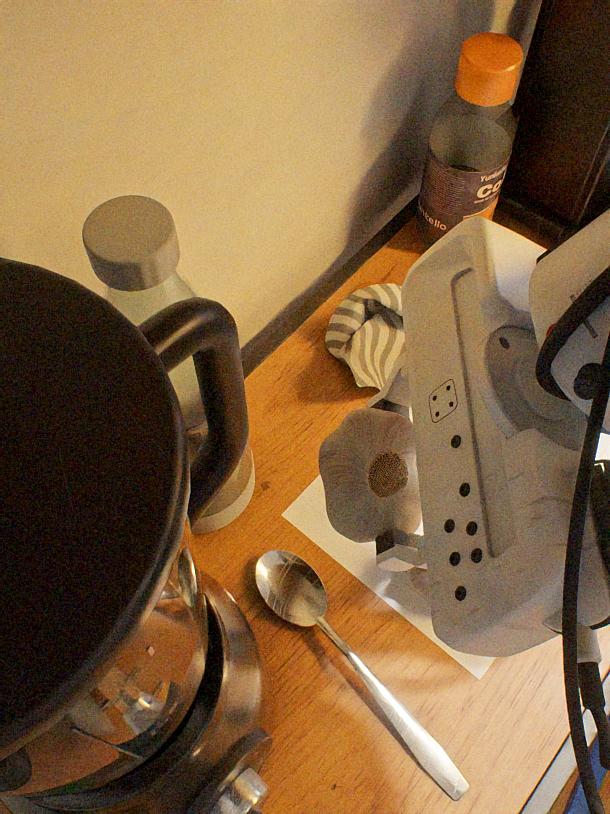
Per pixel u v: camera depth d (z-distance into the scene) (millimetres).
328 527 577
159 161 451
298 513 582
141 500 187
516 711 514
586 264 274
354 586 555
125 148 423
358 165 653
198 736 365
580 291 273
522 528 301
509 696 519
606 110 595
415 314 402
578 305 265
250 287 627
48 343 209
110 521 184
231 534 574
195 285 560
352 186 667
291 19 471
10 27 327
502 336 340
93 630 172
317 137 574
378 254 705
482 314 354
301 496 589
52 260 428
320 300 680
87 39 361
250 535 574
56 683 167
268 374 642
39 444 193
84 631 172
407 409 430
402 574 559
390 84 615
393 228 721
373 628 541
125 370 205
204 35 420
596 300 260
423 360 385
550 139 646
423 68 644
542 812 486
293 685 522
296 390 635
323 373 643
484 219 366
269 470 599
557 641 537
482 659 530
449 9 620
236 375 293
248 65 464
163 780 358
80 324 212
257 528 576
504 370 330
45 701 165
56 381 202
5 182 372
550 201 691
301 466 601
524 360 337
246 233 574
